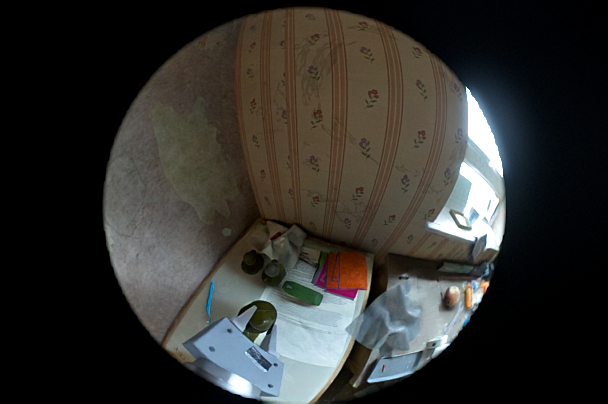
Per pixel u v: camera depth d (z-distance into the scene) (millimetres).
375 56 82
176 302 166
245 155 418
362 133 231
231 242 462
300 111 253
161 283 135
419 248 325
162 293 123
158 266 142
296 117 267
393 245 379
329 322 232
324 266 378
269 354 68
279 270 338
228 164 369
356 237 437
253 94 250
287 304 283
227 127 306
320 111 236
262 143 357
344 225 426
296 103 241
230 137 335
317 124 261
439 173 175
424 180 211
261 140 351
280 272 335
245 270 325
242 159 423
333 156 299
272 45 113
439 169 170
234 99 270
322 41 89
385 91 140
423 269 295
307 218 485
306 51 124
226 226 425
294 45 112
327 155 304
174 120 130
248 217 543
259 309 170
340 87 178
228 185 396
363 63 111
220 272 346
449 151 126
